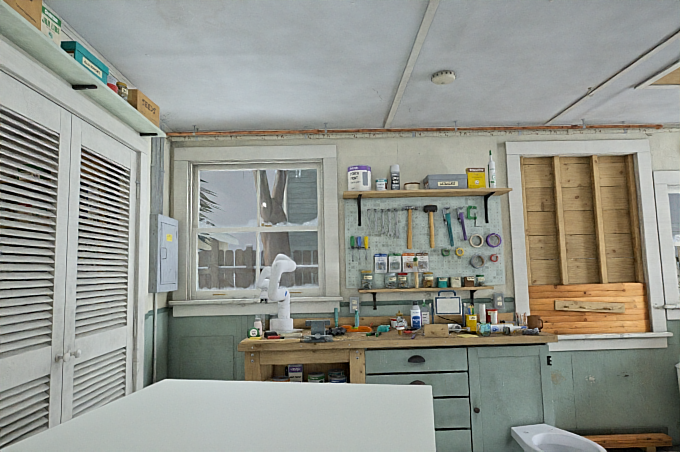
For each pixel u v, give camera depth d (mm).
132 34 1935
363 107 2872
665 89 2697
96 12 1767
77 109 1910
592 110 3034
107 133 2205
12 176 3181
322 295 3217
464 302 3193
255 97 2664
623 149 3317
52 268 1760
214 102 2726
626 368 3180
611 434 3118
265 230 3254
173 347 3123
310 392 1520
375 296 3186
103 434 1165
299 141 3289
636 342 3183
